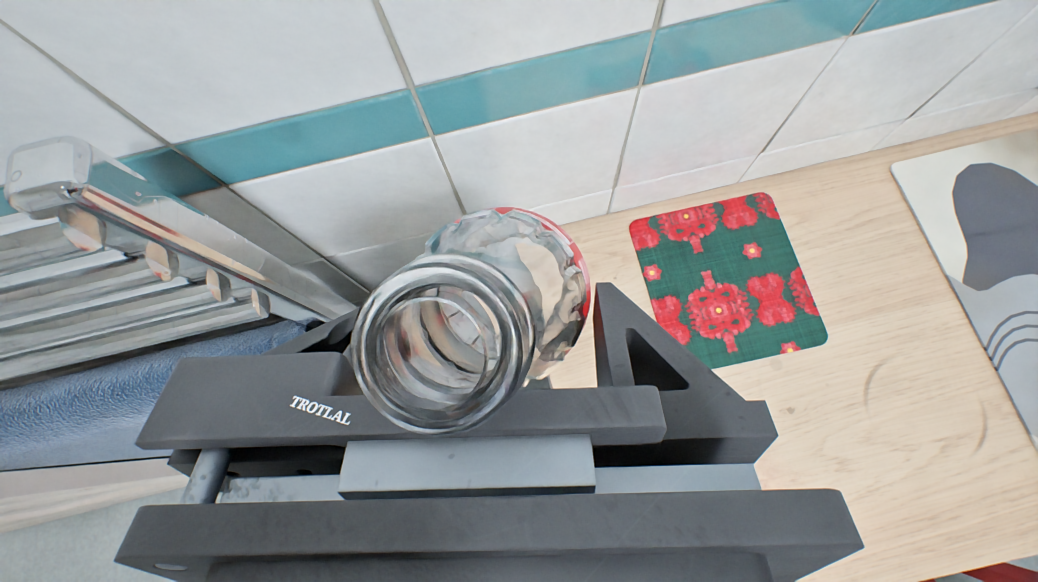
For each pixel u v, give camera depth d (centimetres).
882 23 32.9
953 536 42.2
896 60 37.6
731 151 46.0
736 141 44.3
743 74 34.9
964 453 44.0
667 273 50.8
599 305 12.4
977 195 50.5
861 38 34.0
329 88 27.4
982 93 46.2
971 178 51.1
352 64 26.1
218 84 25.4
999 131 52.8
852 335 47.8
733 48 31.9
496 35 26.5
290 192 36.2
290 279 33.2
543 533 6.6
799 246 50.8
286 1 21.9
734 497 6.7
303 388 8.3
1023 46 39.8
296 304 34.2
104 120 26.0
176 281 26.8
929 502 43.1
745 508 6.6
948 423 44.9
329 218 41.1
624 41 29.1
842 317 48.3
